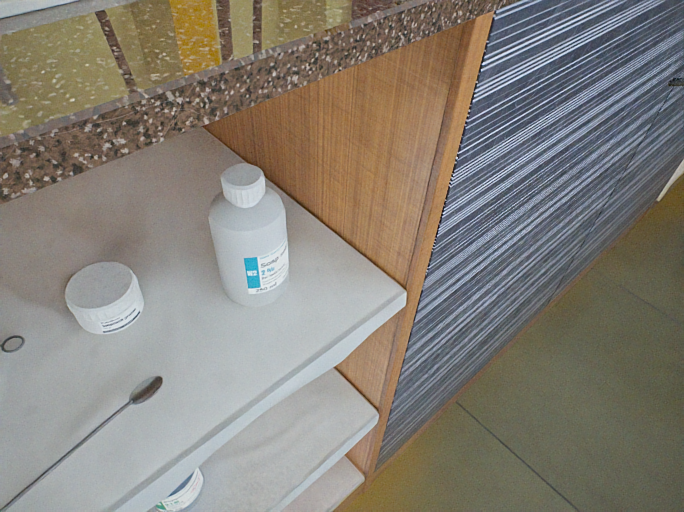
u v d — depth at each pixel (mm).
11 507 341
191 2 222
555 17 366
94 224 532
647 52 570
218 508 595
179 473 373
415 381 712
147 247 512
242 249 406
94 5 214
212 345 436
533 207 615
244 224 394
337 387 710
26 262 492
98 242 514
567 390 1105
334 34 211
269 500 603
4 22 199
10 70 173
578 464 993
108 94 166
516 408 1070
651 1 484
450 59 325
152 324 448
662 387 1121
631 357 1172
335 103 436
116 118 166
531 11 337
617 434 1040
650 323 1243
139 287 476
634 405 1087
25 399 395
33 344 429
